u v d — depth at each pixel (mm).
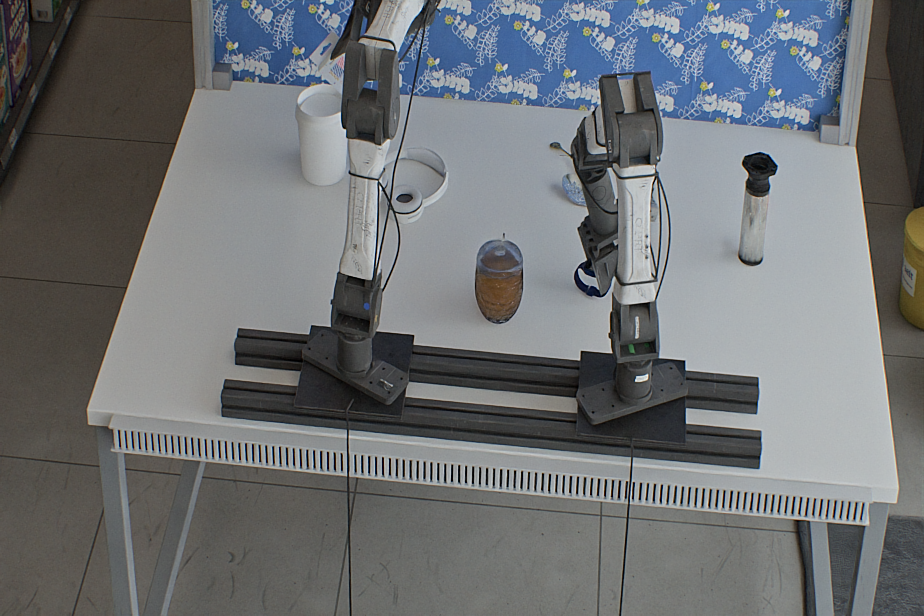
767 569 4226
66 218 5115
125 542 3415
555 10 3906
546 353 3416
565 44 3940
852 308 3540
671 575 4205
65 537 4227
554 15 3911
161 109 5522
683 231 3702
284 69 4029
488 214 3722
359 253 3191
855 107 3898
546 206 3748
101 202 5174
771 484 3185
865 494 3173
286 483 4384
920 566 4233
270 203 3727
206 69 4000
